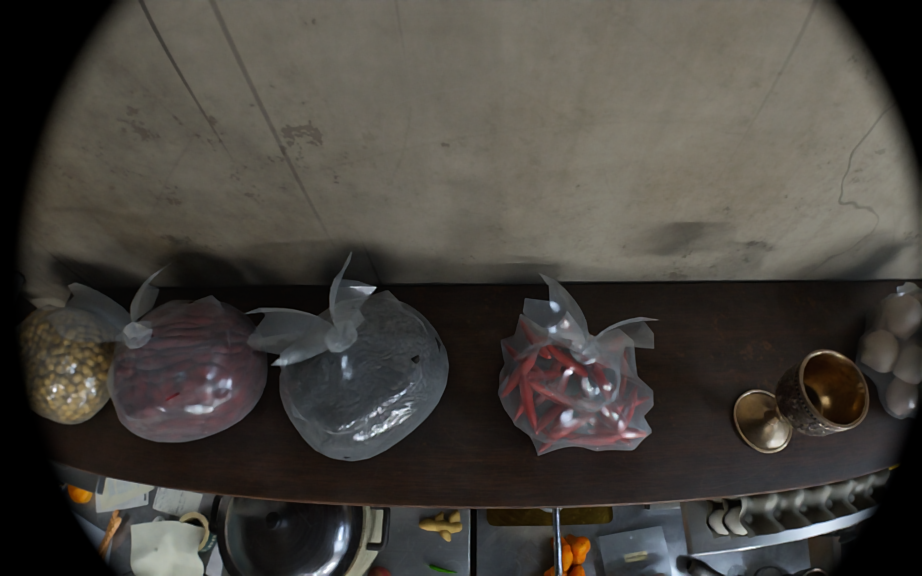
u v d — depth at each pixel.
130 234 0.392
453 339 0.438
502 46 0.236
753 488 0.347
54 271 0.455
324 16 0.218
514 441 0.381
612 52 0.237
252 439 0.386
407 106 0.273
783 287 0.458
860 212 0.353
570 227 0.386
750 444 0.366
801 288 0.457
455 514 0.941
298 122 0.283
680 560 0.938
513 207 0.362
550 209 0.364
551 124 0.285
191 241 0.405
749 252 0.417
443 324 0.447
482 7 0.216
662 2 0.209
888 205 0.340
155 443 0.383
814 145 0.289
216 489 0.361
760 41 0.222
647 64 0.243
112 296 0.480
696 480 0.355
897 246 0.398
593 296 0.460
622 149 0.303
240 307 0.466
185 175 0.324
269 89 0.258
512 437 0.383
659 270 0.450
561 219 0.376
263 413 0.400
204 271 0.456
